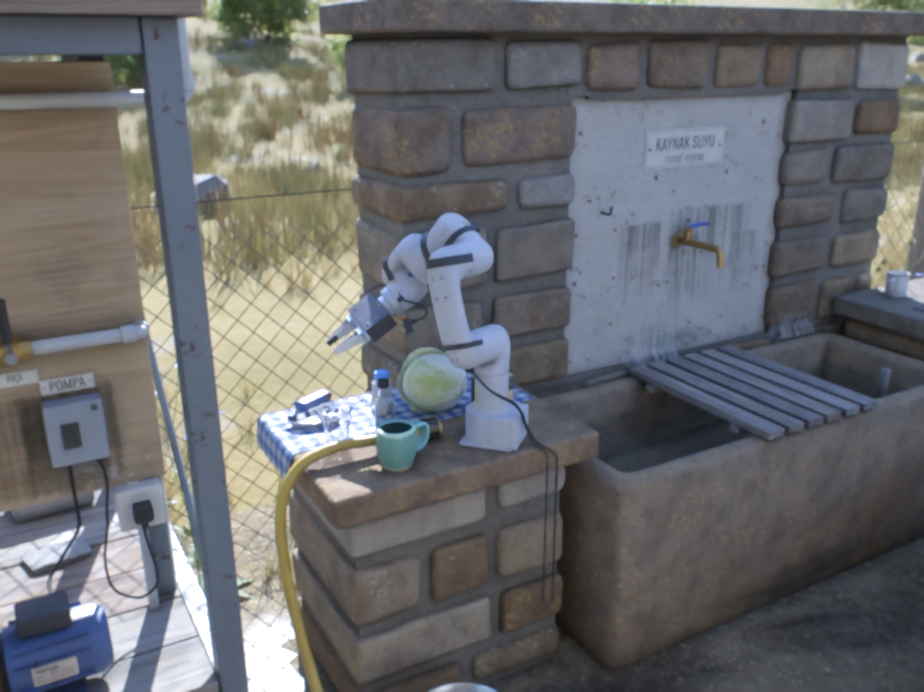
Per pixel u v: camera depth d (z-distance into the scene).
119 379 1.599
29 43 1.123
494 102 2.333
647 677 2.270
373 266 2.495
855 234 3.242
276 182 9.466
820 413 2.470
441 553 2.023
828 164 3.079
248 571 2.743
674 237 2.826
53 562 1.883
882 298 3.214
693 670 2.295
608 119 2.563
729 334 3.105
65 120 1.432
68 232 1.483
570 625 2.414
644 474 2.162
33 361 1.515
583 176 2.578
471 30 2.167
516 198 2.457
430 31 2.119
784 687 2.232
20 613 1.455
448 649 2.120
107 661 1.506
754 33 2.641
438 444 2.033
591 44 2.432
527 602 2.202
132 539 1.999
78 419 1.545
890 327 3.070
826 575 2.679
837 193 3.148
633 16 2.394
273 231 7.126
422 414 2.200
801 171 2.987
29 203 1.441
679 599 2.341
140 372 1.614
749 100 2.826
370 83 2.285
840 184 3.142
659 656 2.349
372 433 2.091
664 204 2.770
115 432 1.623
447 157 2.292
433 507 1.966
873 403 2.540
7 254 1.446
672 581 2.303
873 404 2.542
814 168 3.017
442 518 1.988
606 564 2.208
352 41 2.351
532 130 2.393
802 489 2.482
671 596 2.320
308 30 27.853
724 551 2.380
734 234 2.970
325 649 2.228
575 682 2.253
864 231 3.273
